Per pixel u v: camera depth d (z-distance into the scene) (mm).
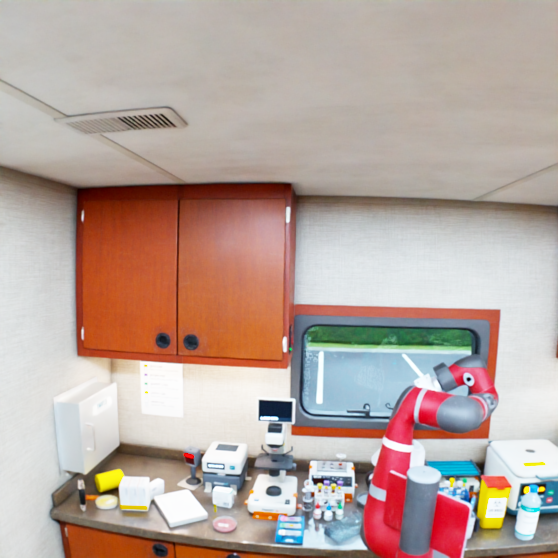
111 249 1708
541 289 1845
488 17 444
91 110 813
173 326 1696
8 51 528
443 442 1935
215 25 508
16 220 1358
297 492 1792
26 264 1426
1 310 1298
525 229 1838
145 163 1302
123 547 1516
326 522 1557
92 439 1687
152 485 1683
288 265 1654
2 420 1287
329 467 1846
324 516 1579
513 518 1494
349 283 1944
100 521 1483
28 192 1412
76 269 1752
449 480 1738
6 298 1323
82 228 1739
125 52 573
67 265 1695
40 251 1507
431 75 631
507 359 1881
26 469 1396
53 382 1599
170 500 1645
